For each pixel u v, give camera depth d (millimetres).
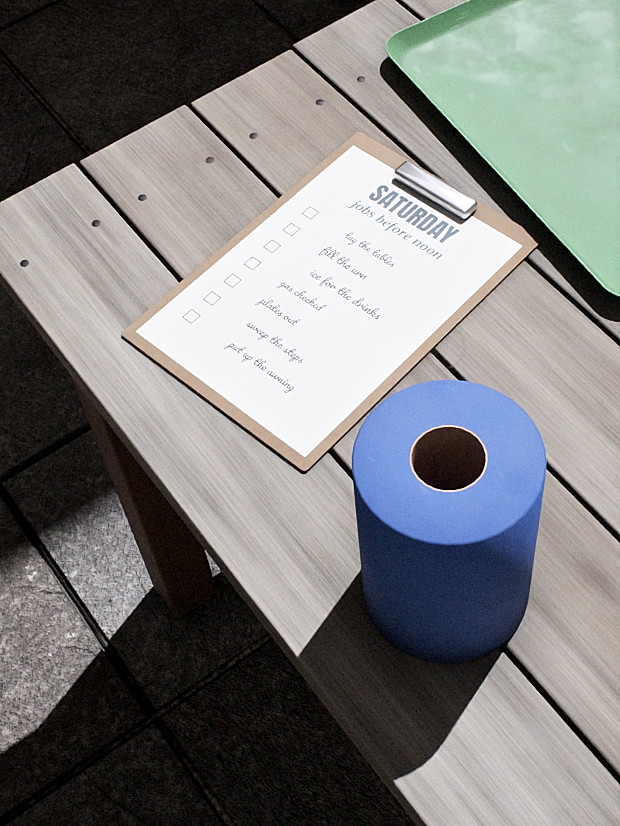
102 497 1995
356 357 1164
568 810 932
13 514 1999
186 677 1821
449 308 1188
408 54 1382
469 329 1178
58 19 2632
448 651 980
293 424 1129
